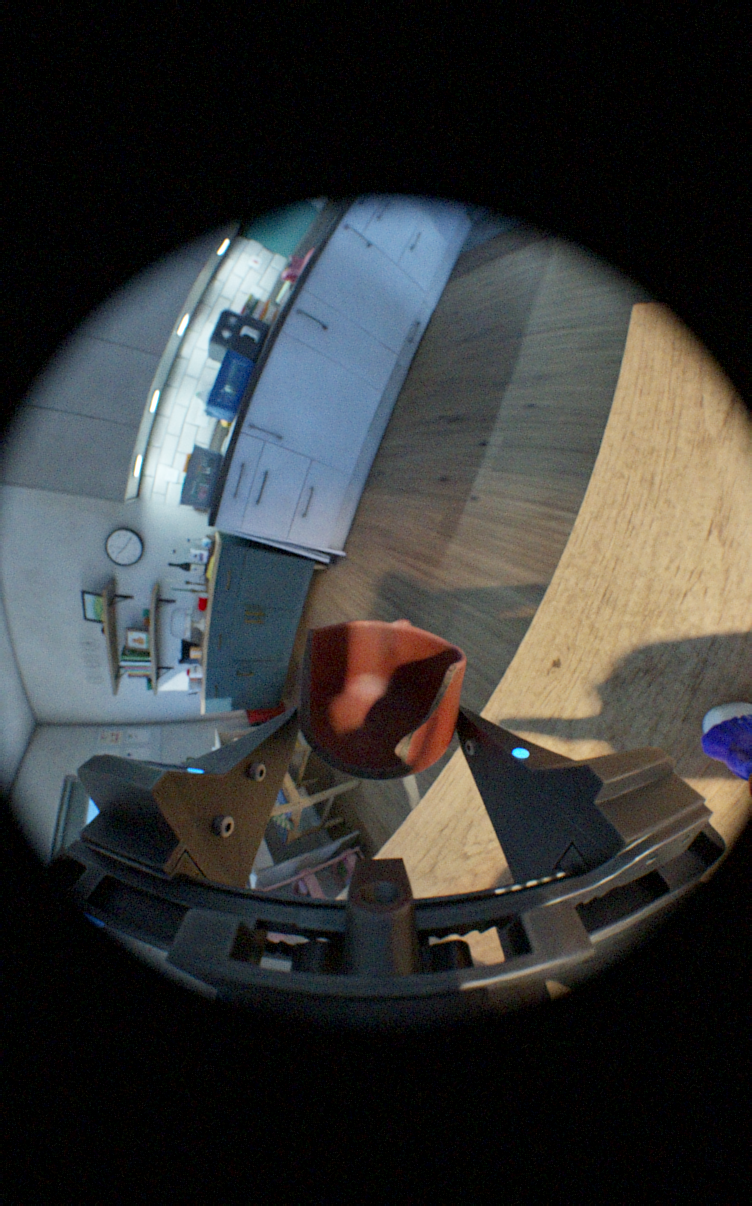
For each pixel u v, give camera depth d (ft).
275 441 3.960
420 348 4.460
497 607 3.115
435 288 3.855
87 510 3.662
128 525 4.350
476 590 3.360
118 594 4.739
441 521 3.878
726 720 0.223
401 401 4.825
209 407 3.342
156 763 0.171
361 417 4.578
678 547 0.350
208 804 0.171
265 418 3.672
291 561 5.806
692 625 0.328
